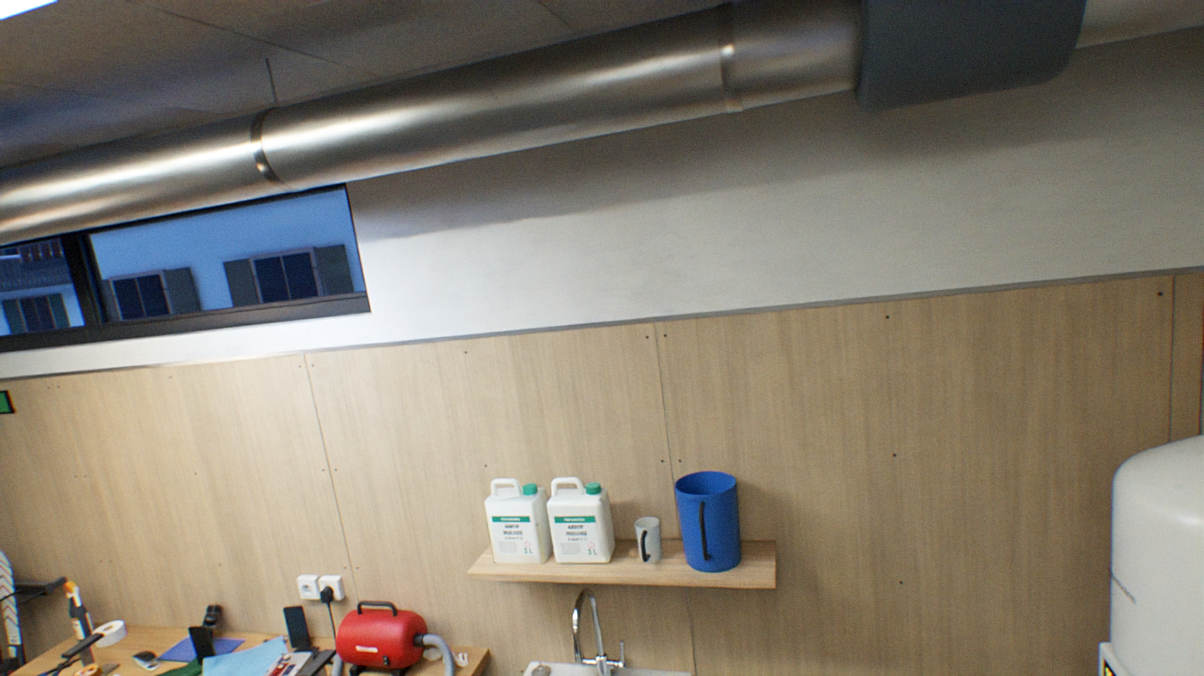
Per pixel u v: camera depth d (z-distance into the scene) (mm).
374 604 2235
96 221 1826
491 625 2276
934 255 1644
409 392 2161
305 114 1525
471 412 2112
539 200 1896
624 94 1313
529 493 1966
